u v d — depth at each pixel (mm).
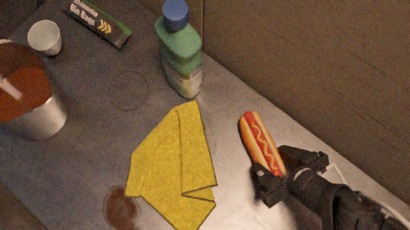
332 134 710
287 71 646
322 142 731
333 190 511
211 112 752
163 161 715
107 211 685
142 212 685
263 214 685
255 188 701
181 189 688
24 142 730
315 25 502
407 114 513
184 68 628
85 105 757
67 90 768
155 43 806
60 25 821
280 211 686
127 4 840
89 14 770
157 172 708
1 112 677
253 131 691
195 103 748
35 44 759
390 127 563
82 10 774
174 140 726
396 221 454
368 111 571
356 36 465
